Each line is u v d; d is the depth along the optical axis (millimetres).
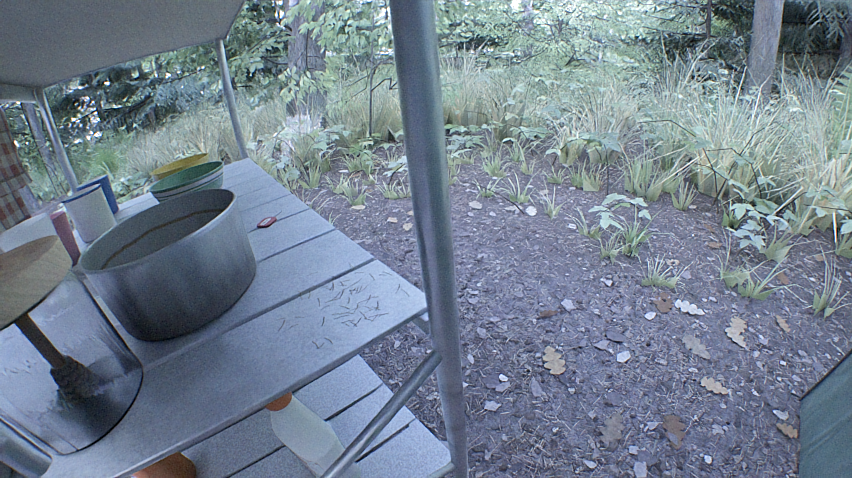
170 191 415
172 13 368
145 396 160
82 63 404
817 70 2665
